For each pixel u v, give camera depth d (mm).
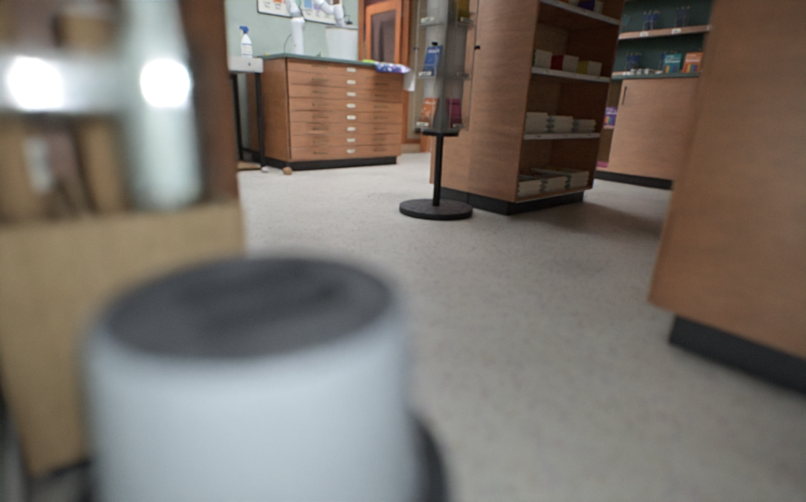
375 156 4256
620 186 3625
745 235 967
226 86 1122
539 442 784
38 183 580
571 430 816
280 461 290
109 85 272
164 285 404
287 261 476
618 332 1190
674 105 3335
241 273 438
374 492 346
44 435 631
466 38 2213
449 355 1050
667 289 1110
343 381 301
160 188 297
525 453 757
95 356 299
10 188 560
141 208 671
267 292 397
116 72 275
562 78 2570
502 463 734
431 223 2246
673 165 3409
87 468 695
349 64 3805
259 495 292
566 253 1844
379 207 2560
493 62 2337
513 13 2197
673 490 693
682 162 1039
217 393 271
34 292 581
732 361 1036
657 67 3765
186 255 692
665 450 775
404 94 6849
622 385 957
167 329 327
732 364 1037
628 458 754
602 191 3359
